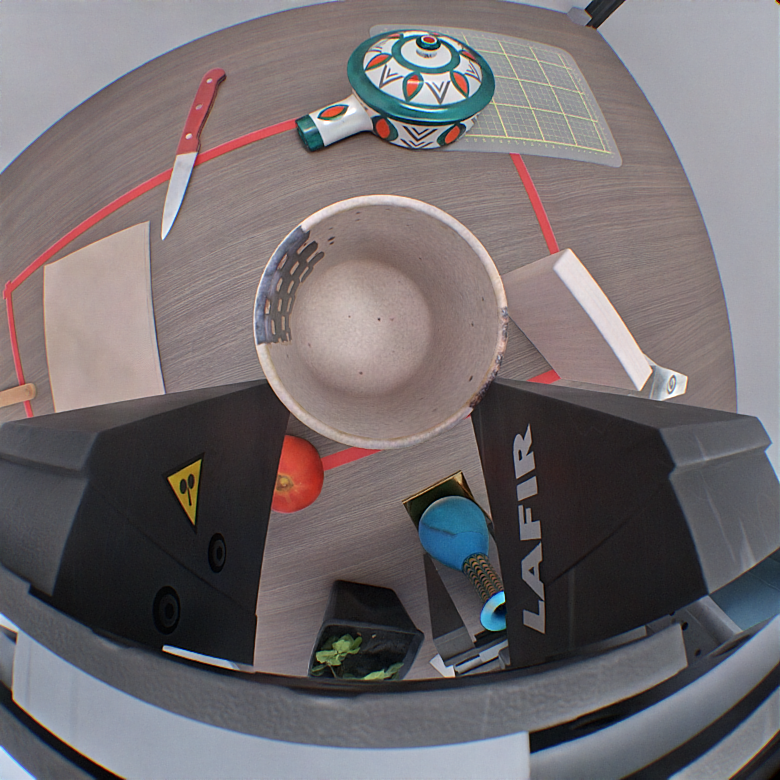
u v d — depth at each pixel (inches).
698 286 14.42
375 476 13.09
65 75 6.59
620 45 11.53
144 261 11.03
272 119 11.17
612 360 9.24
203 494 2.22
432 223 3.73
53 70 5.65
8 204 9.25
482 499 13.73
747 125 7.12
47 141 9.21
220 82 10.45
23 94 5.38
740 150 8.69
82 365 11.03
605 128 12.74
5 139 6.88
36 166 9.34
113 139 10.12
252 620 2.78
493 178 12.48
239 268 11.75
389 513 13.31
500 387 3.52
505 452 3.34
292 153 11.47
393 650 10.93
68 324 10.74
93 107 9.50
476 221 12.59
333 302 6.66
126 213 10.80
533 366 13.43
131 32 6.89
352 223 3.89
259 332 3.46
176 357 11.76
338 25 10.75
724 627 5.27
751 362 13.90
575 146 12.64
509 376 13.34
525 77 12.00
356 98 9.91
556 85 12.20
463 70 8.34
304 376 4.72
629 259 13.60
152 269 11.27
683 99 10.34
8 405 10.59
